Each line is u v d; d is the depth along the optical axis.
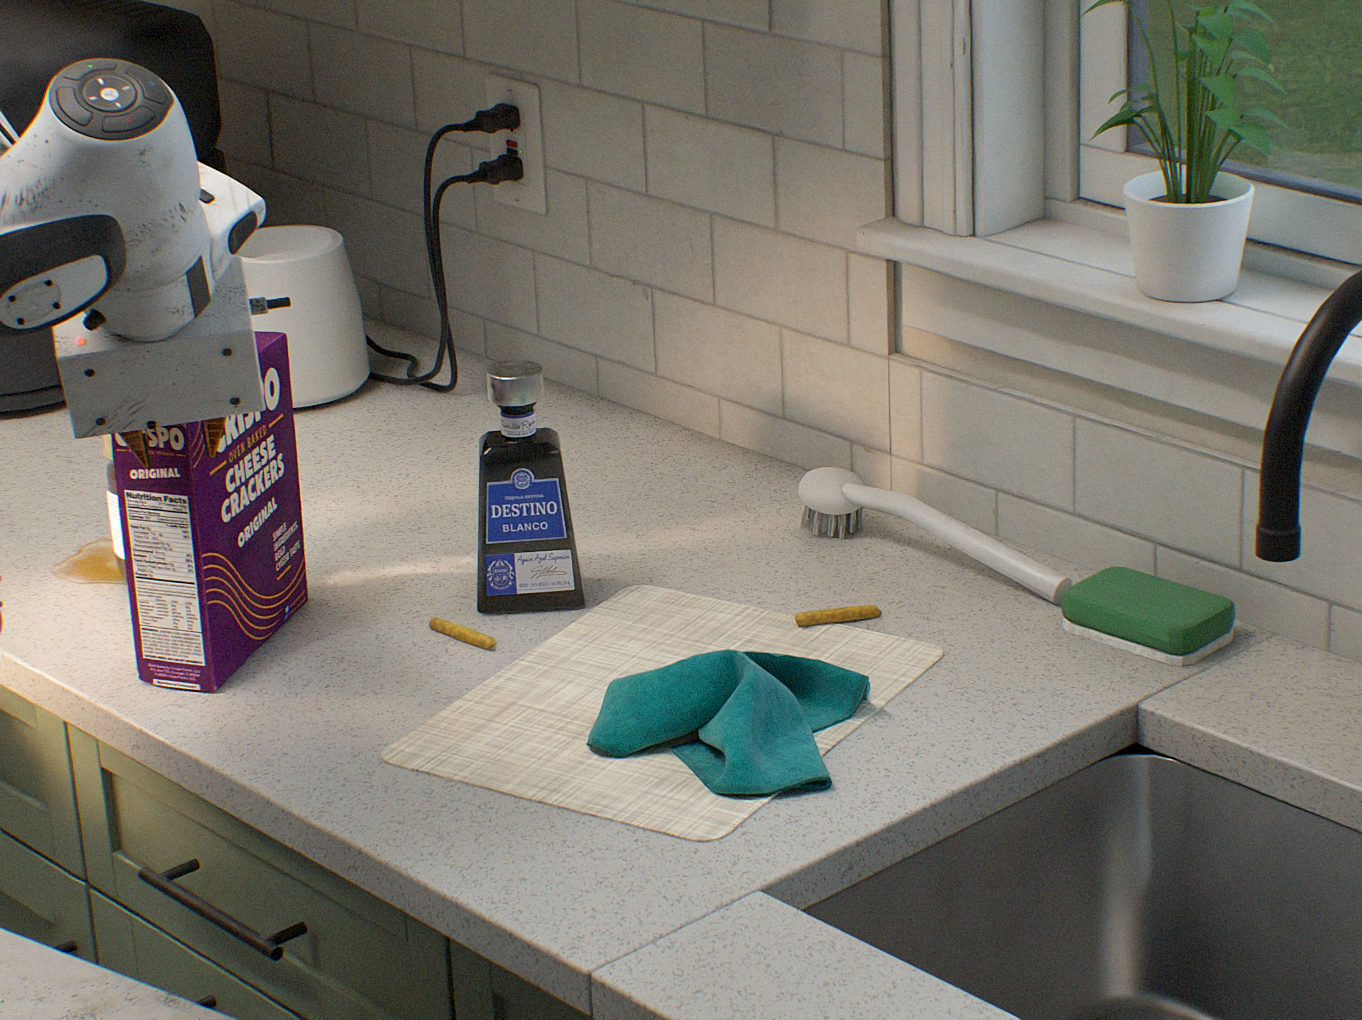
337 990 2.087
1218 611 2.163
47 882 2.376
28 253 1.798
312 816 2.000
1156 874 2.122
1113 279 2.206
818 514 2.376
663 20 2.492
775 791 1.993
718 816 1.972
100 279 1.842
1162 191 2.186
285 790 2.036
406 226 2.842
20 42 2.679
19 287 1.806
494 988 1.936
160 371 1.984
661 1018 1.763
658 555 2.371
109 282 1.848
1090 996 2.141
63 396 2.723
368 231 2.890
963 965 2.042
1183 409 2.211
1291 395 1.771
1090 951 2.131
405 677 2.189
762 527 2.413
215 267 1.939
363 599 2.318
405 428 2.649
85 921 2.345
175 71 2.723
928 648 2.190
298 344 2.670
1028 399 2.308
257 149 2.990
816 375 2.478
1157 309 2.148
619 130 2.574
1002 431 2.339
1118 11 2.247
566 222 2.663
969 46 2.260
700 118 2.493
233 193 1.968
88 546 2.437
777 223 2.461
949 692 2.128
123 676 2.211
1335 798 1.991
